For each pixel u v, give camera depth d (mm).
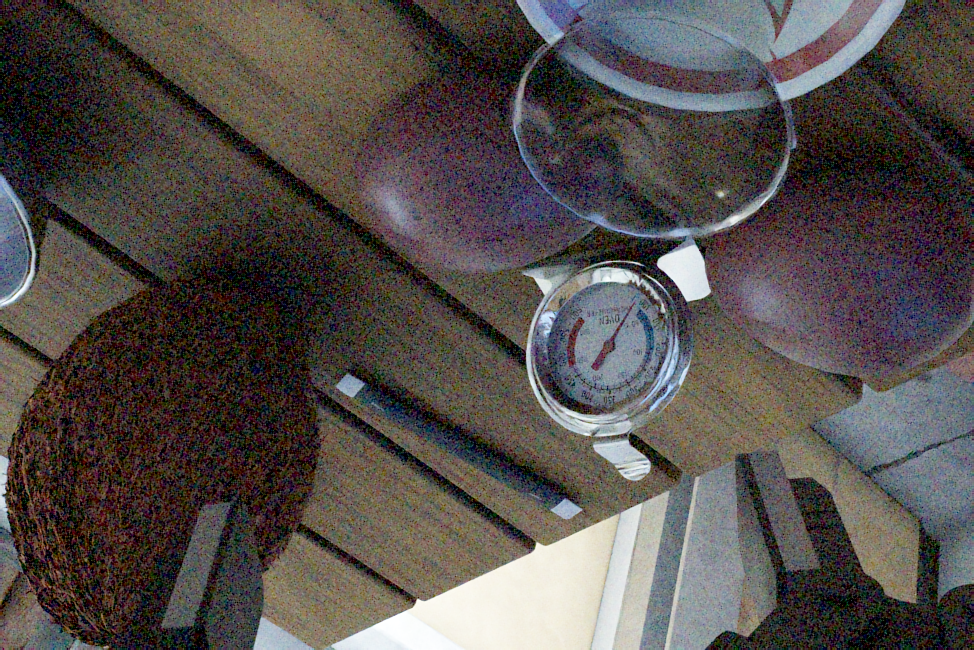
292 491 480
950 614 188
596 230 458
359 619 687
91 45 454
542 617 1240
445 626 1164
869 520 1562
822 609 192
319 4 419
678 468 549
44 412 457
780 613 192
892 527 1587
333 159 464
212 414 452
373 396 543
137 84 461
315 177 472
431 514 604
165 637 203
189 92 458
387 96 438
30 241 462
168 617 210
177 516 441
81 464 439
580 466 552
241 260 512
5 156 450
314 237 494
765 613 218
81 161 495
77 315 563
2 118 458
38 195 466
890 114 396
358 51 428
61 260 539
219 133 470
